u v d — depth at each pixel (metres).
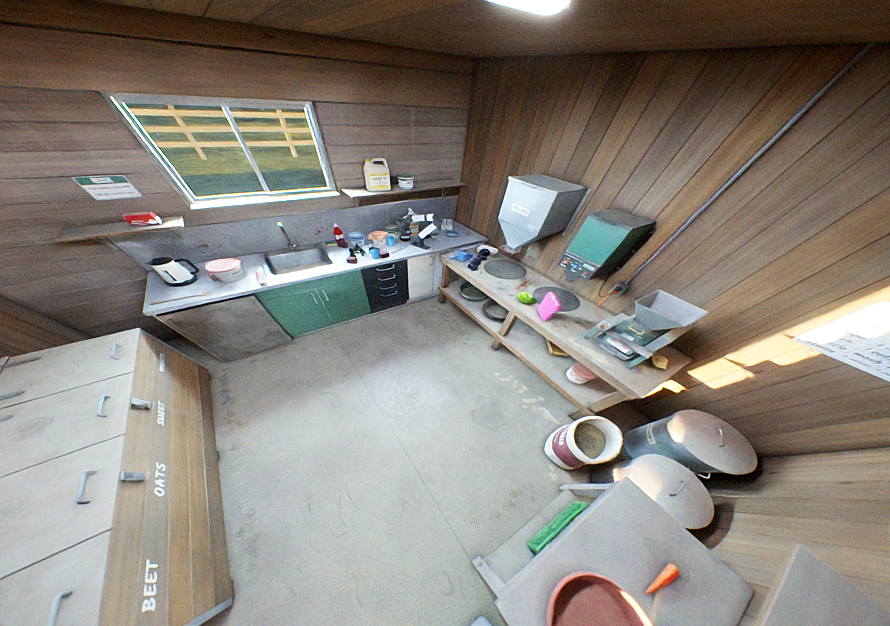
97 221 1.576
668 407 1.940
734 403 1.577
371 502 1.580
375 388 2.175
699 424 1.545
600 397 1.914
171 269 1.708
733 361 1.483
